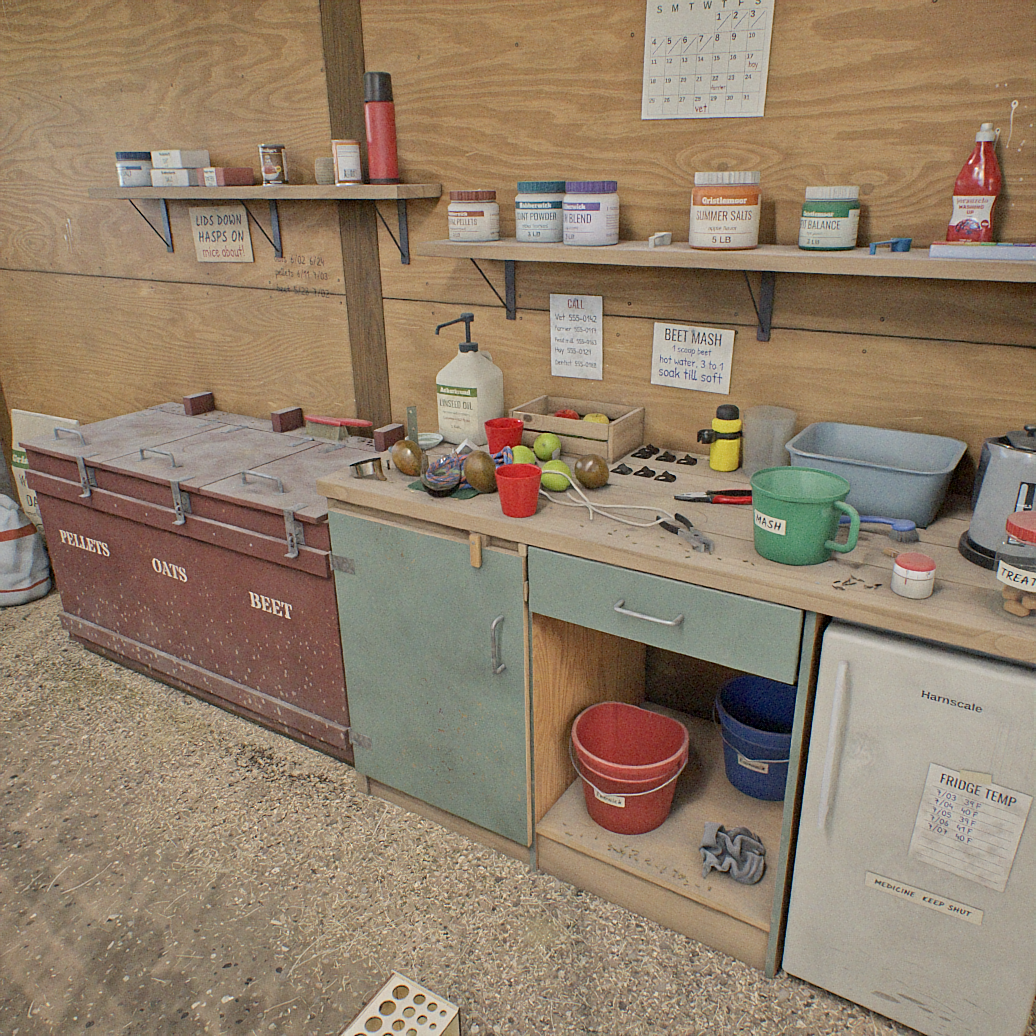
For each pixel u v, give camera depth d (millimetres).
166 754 2507
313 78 2397
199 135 2698
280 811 2273
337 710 2337
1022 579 1292
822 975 1693
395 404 2623
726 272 1960
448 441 2243
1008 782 1373
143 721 2661
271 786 2367
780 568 1515
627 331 2137
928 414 1830
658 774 1891
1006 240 1656
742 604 1509
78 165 3058
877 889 1564
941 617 1342
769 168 1841
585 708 2128
